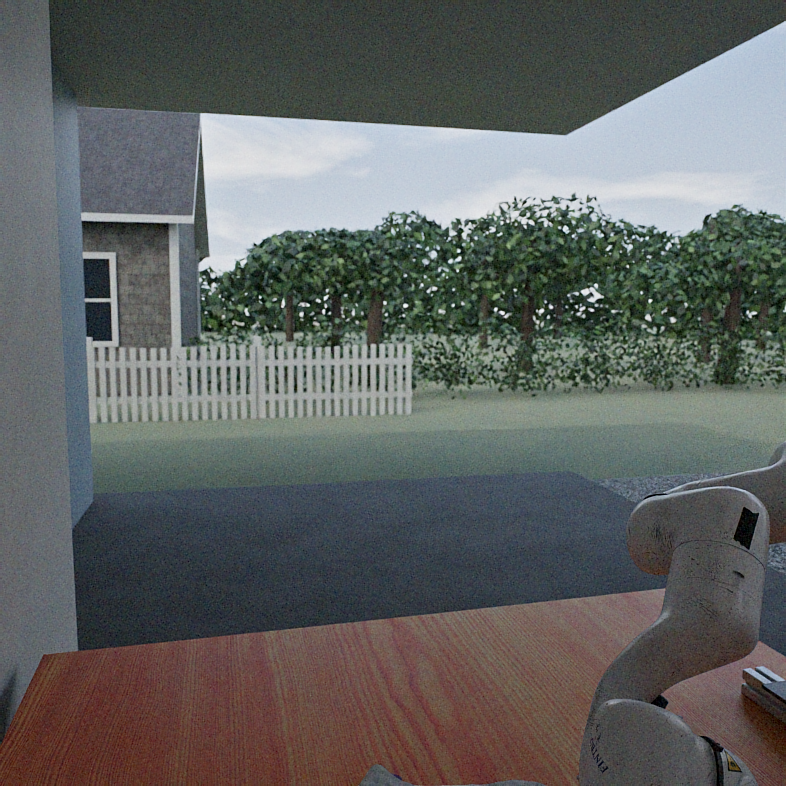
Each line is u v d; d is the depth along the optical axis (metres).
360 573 3.966
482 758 0.955
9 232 1.233
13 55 1.270
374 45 4.140
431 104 5.331
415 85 4.879
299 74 4.659
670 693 1.119
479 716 1.054
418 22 3.804
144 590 3.708
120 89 4.983
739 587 0.641
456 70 4.568
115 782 0.901
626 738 0.517
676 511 0.727
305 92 5.047
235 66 4.507
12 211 1.252
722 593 0.636
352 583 3.820
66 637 1.577
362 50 4.221
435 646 1.275
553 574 3.961
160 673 1.174
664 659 0.652
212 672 1.179
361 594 3.673
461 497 5.584
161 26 3.865
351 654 1.244
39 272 1.420
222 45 4.146
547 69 4.538
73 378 4.817
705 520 0.691
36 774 0.915
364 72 4.615
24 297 1.315
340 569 4.025
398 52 4.252
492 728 1.024
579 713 1.063
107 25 3.850
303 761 0.947
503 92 5.026
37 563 1.364
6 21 1.232
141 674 1.170
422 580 3.867
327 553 4.289
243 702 1.089
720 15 3.681
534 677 1.168
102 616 3.390
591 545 4.453
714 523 0.684
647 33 3.932
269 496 5.588
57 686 1.131
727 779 0.532
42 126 1.460
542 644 1.283
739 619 0.623
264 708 1.073
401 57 4.336
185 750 0.969
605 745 0.524
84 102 5.298
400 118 5.727
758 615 0.641
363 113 5.585
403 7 3.614
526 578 3.901
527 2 3.546
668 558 0.732
